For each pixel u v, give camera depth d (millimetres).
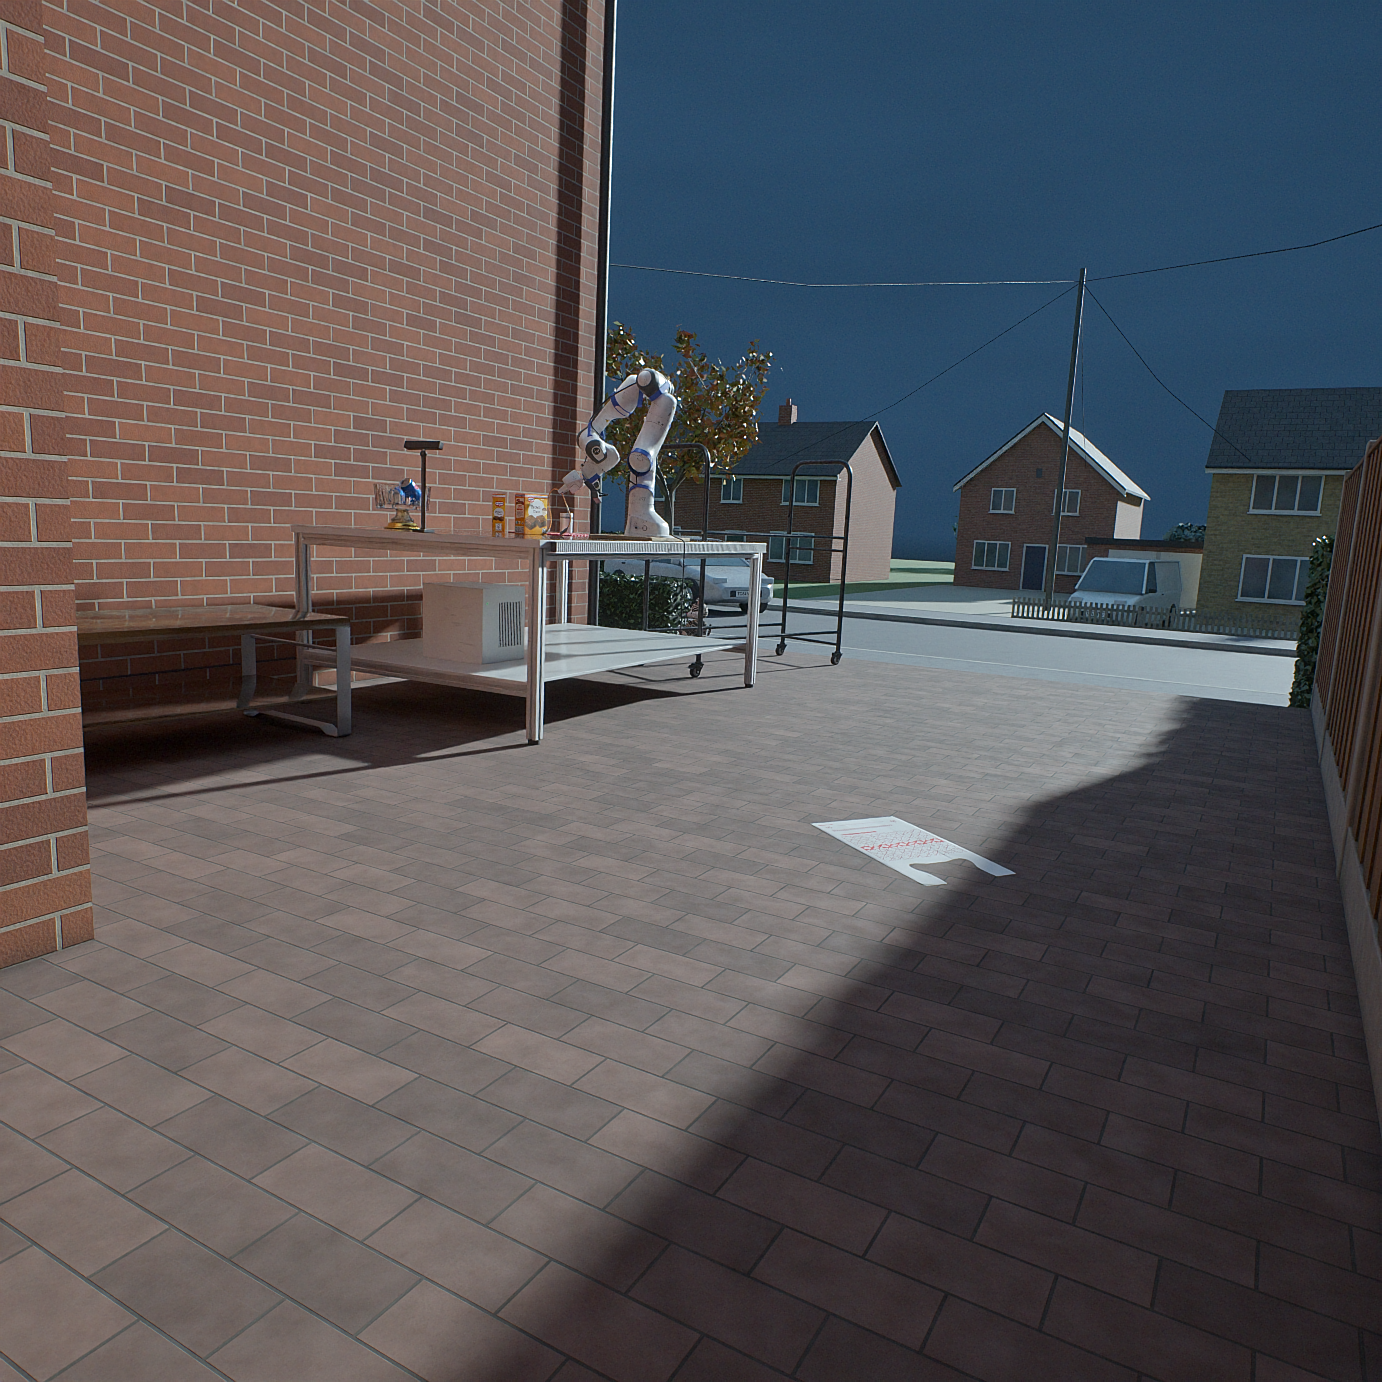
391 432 4984
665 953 2001
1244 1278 1182
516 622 4290
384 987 1804
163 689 3661
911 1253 1198
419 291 5028
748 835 2791
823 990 1871
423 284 5045
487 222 5375
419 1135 1381
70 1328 1034
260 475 4383
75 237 3618
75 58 3546
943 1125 1460
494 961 1930
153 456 3963
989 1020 1785
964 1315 1106
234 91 4066
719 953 2012
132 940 1949
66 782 1861
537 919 2141
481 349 5452
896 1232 1232
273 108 4223
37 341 1728
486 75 5239
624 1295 1112
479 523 5605
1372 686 2522
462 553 3822
